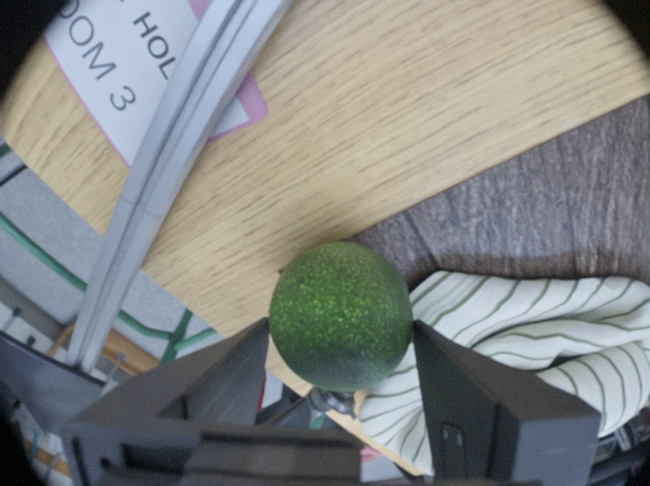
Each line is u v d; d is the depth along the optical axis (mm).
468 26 112
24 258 1216
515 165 146
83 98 125
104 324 191
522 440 60
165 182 132
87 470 58
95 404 62
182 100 112
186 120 119
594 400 171
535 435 60
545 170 147
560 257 181
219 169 150
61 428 55
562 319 186
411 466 404
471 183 153
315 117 135
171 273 191
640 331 165
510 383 76
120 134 136
